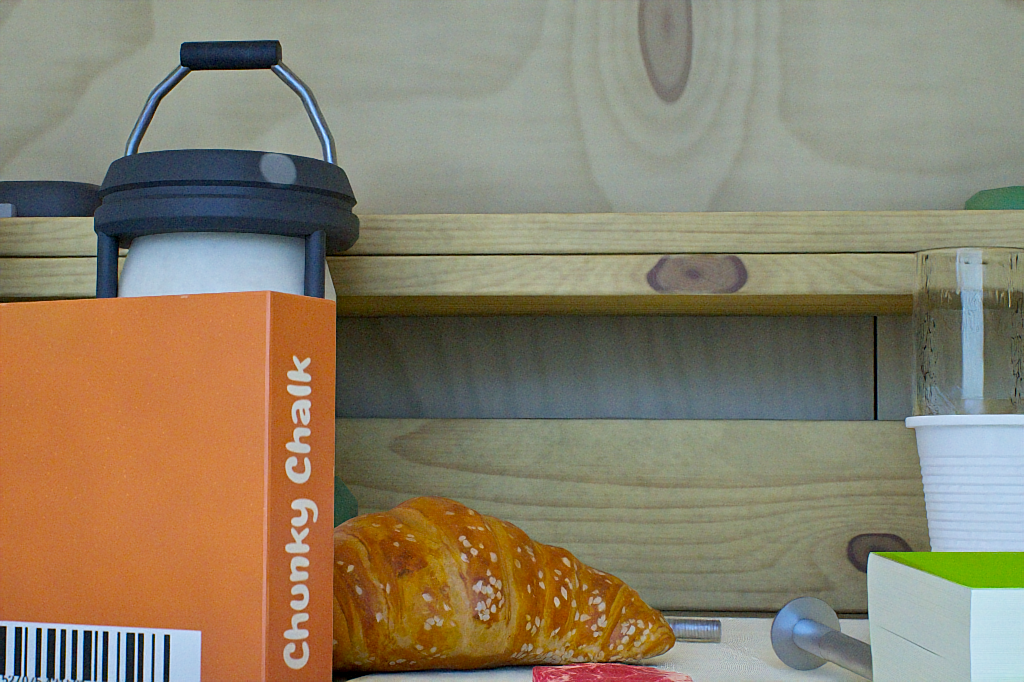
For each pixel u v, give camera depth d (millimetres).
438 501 611
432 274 814
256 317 446
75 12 941
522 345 917
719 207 896
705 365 906
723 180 897
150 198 711
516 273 810
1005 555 485
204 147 928
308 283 725
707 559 878
